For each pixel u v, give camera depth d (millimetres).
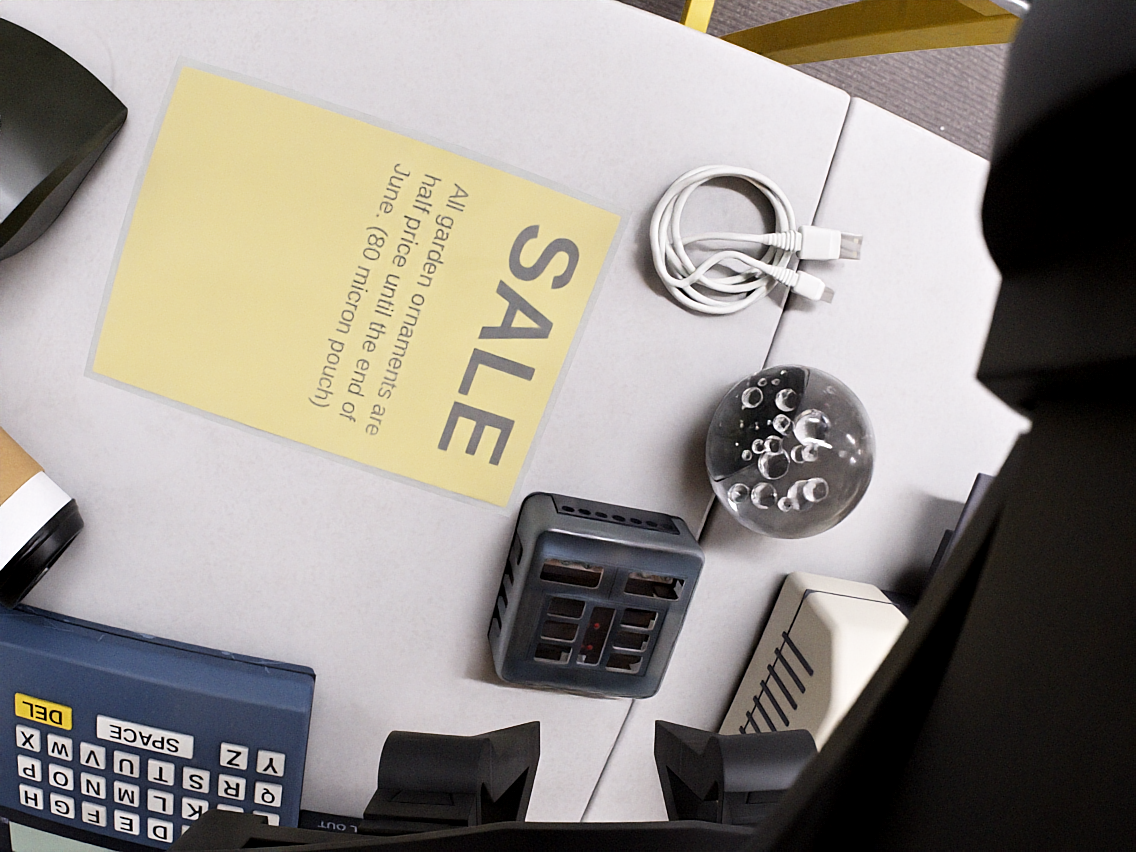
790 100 401
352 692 458
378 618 448
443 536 439
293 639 445
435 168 387
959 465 472
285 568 433
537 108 387
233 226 381
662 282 418
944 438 465
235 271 387
